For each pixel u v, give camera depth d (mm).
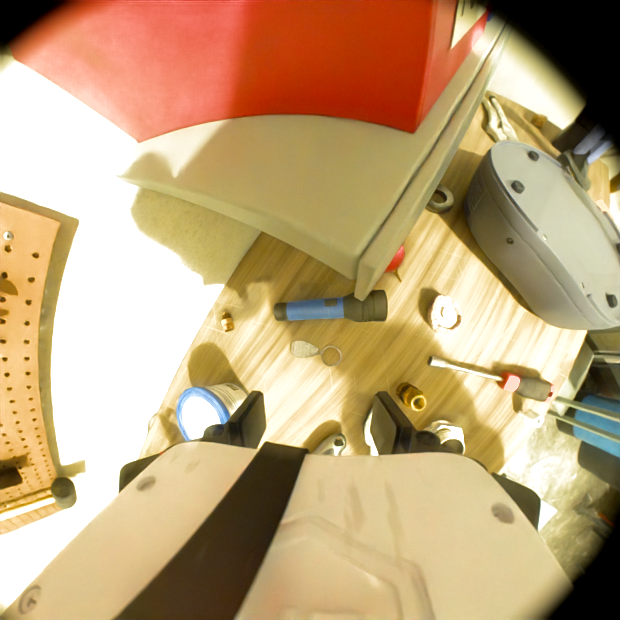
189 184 54
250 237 322
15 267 76
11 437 114
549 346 115
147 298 242
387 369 235
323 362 269
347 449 251
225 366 348
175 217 196
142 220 167
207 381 366
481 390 171
